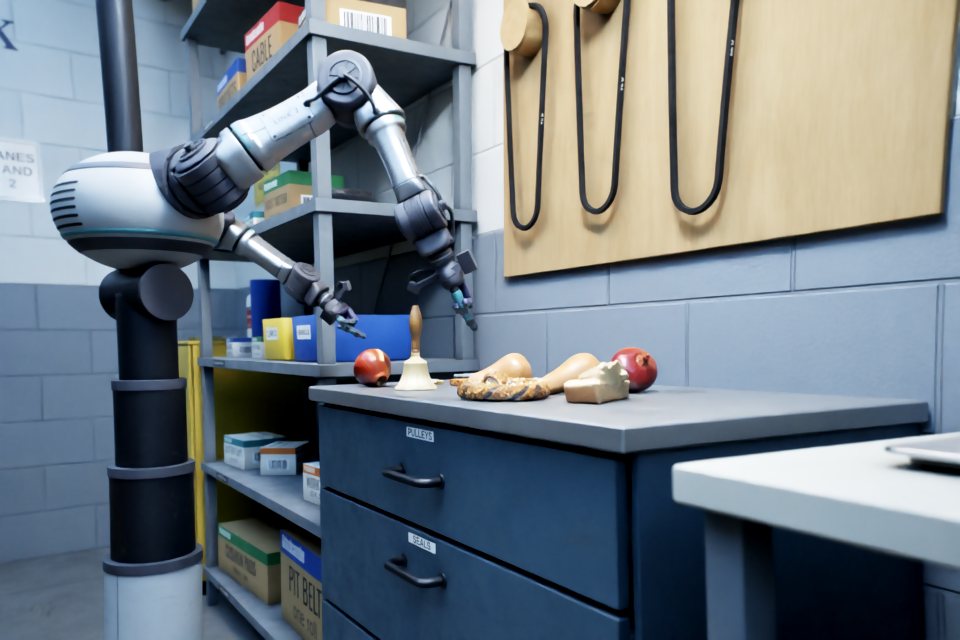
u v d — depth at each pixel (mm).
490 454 1065
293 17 2169
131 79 1256
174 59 3802
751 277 1307
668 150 1431
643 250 1489
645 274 1508
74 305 3618
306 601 2102
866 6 1133
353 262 2699
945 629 1088
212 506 2837
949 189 1060
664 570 873
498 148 1918
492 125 1937
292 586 2212
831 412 987
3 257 3483
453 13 1973
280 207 2287
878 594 1057
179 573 1274
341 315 1633
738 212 1307
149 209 1180
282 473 2527
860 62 1139
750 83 1286
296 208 1881
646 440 840
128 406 1256
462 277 1150
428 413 1189
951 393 1064
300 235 2188
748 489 634
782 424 945
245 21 2610
